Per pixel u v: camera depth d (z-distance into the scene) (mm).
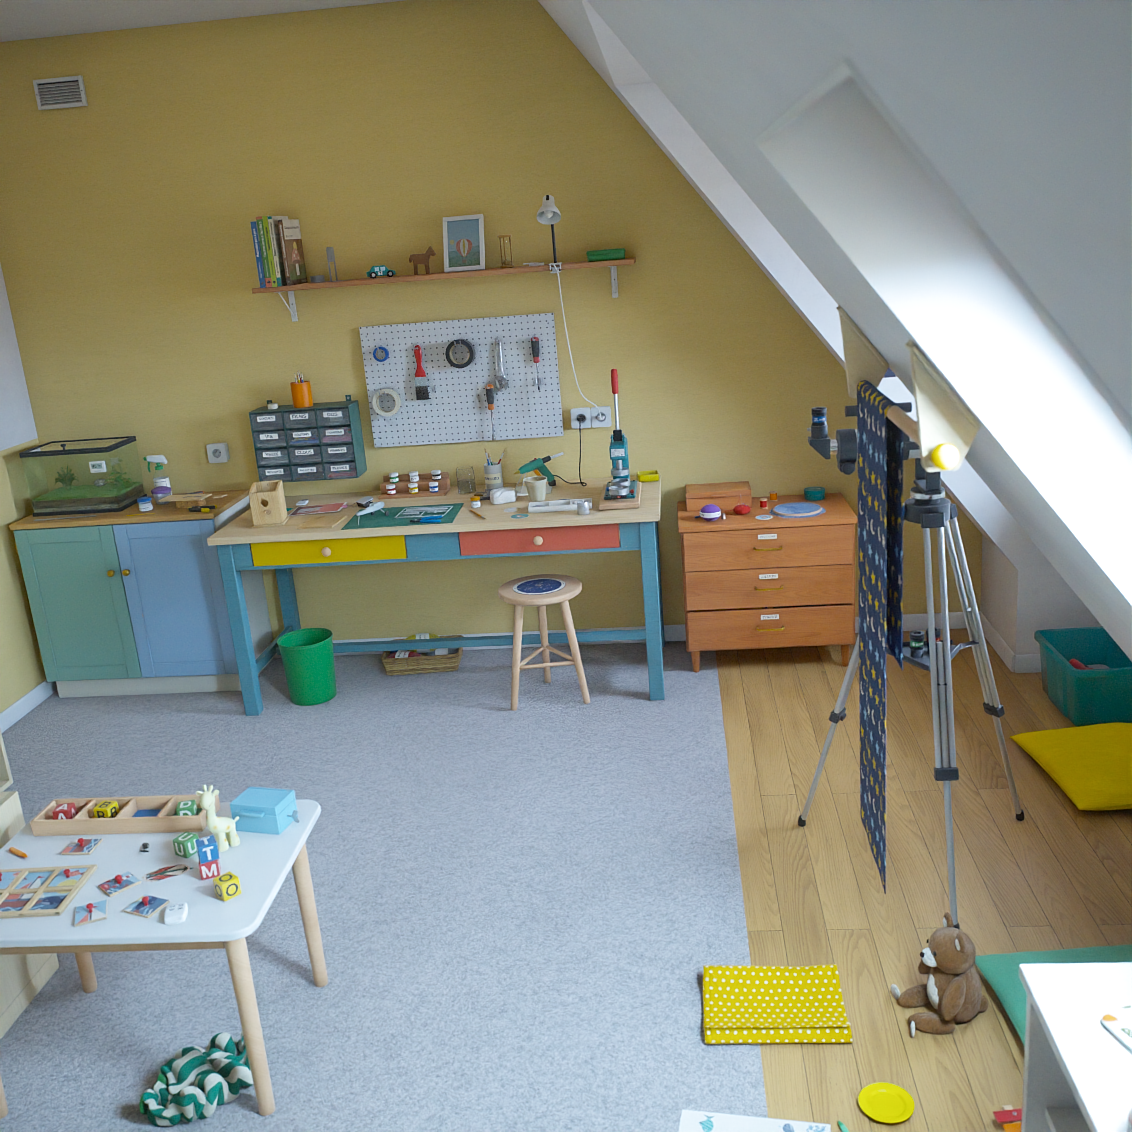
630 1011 2624
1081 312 678
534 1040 2556
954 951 2443
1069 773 3375
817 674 4424
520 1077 2448
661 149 4335
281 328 4653
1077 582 2195
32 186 4568
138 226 4580
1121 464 1558
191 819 2609
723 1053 2470
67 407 4825
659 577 4738
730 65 1182
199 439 4819
